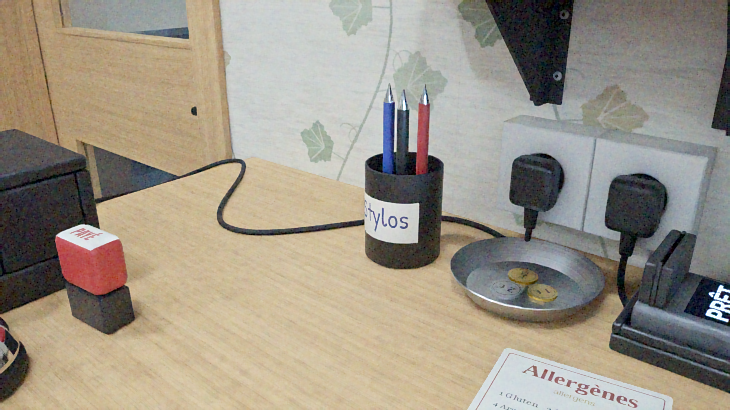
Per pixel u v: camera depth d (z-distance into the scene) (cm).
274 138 76.9
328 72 67.4
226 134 82.1
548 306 44.1
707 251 46.9
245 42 75.0
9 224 42.3
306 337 41.0
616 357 38.8
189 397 35.2
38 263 44.9
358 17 62.4
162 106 121.4
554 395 35.0
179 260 51.8
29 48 148.6
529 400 34.6
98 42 130.8
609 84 48.0
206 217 60.8
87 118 145.2
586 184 47.9
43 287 45.4
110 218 60.5
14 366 35.6
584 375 36.7
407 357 38.9
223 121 81.2
